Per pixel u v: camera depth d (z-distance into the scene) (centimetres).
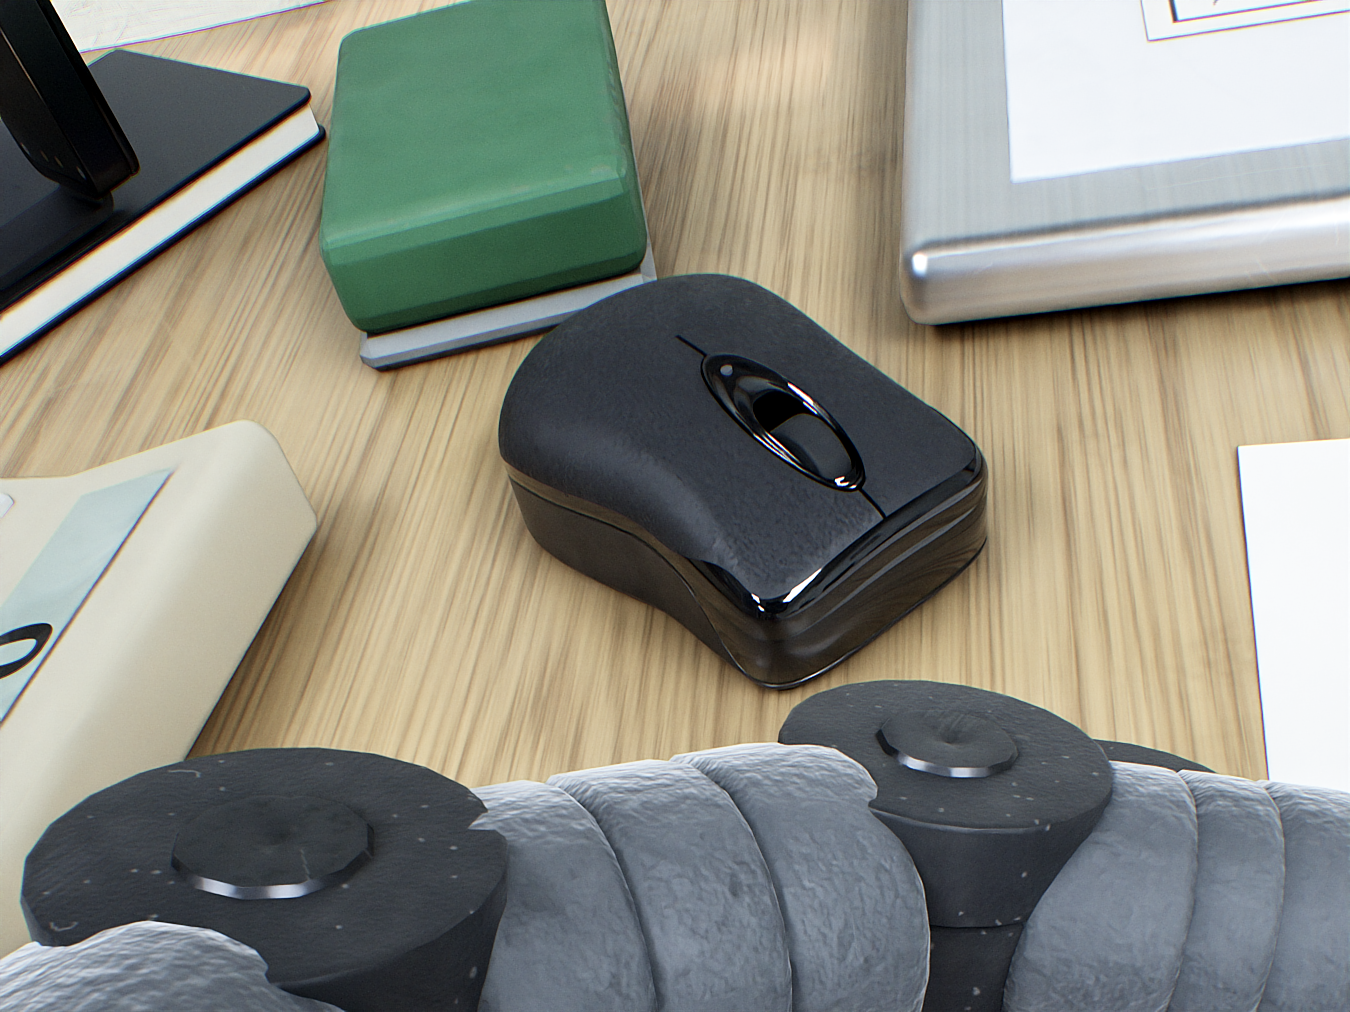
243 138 35.5
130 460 25.8
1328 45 26.3
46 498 26.6
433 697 23.8
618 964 6.7
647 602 23.7
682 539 21.2
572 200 27.2
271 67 40.8
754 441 21.1
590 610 24.3
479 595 25.1
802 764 7.6
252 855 6.3
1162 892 7.7
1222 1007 7.9
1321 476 22.7
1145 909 7.7
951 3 30.4
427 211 27.2
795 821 7.3
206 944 5.6
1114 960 7.8
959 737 8.2
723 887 7.0
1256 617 21.2
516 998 6.5
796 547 20.6
